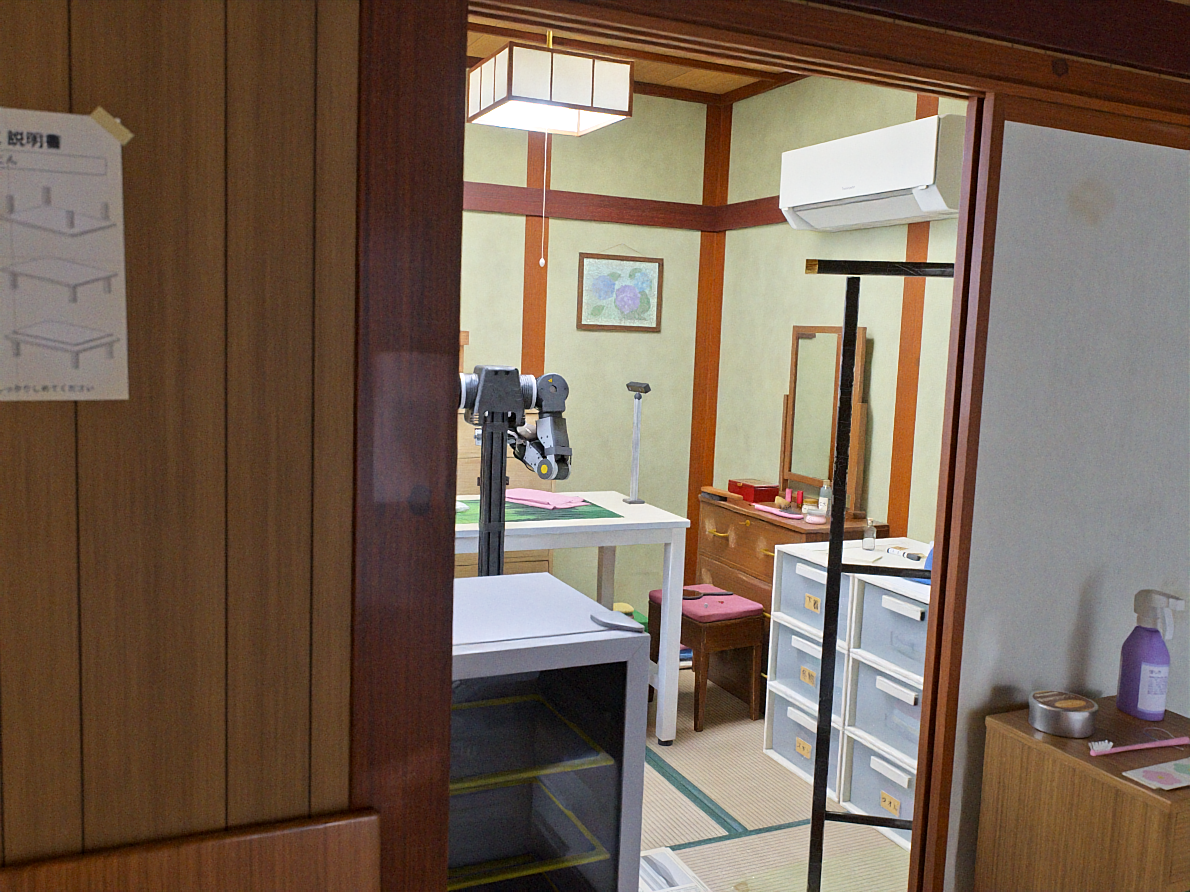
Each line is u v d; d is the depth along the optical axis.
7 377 1.073
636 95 4.376
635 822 1.724
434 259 1.238
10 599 1.099
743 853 2.704
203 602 1.181
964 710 1.749
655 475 4.629
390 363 1.231
